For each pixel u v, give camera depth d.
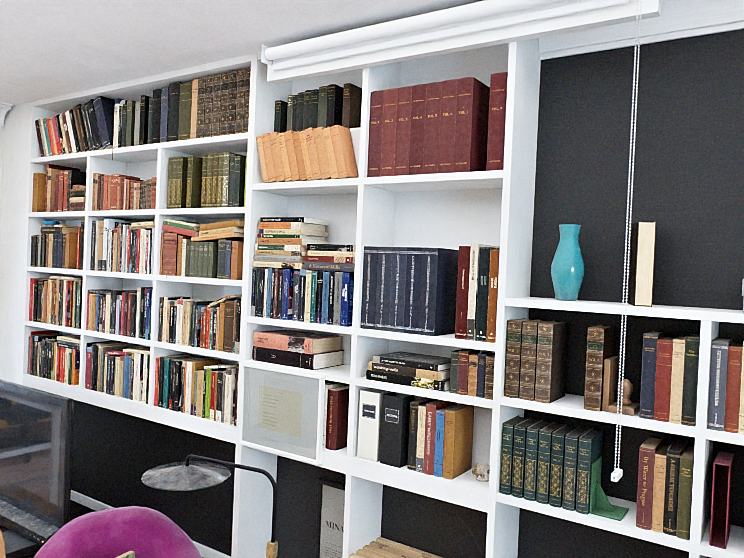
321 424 2.375
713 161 1.859
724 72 1.845
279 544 2.804
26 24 2.396
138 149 3.046
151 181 3.017
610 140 2.024
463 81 2.086
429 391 2.130
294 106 2.627
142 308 3.042
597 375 1.834
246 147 2.842
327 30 2.326
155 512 2.722
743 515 1.805
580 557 2.062
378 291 2.270
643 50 1.972
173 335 2.902
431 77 2.397
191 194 2.854
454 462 2.115
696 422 1.676
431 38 2.072
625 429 1.988
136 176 3.418
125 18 2.294
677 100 1.915
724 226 1.841
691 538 1.679
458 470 2.144
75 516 3.709
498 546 2.029
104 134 3.226
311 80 2.731
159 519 2.695
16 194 3.694
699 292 1.876
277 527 2.812
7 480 3.120
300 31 2.348
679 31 1.898
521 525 2.176
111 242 3.181
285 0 2.077
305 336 2.540
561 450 1.891
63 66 2.911
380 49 2.188
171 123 2.936
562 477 1.898
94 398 3.226
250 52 2.606
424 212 2.407
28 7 2.230
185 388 2.859
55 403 2.885
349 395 2.319
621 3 1.740
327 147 2.399
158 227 2.957
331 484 2.615
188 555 2.631
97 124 3.270
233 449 2.974
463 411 2.157
